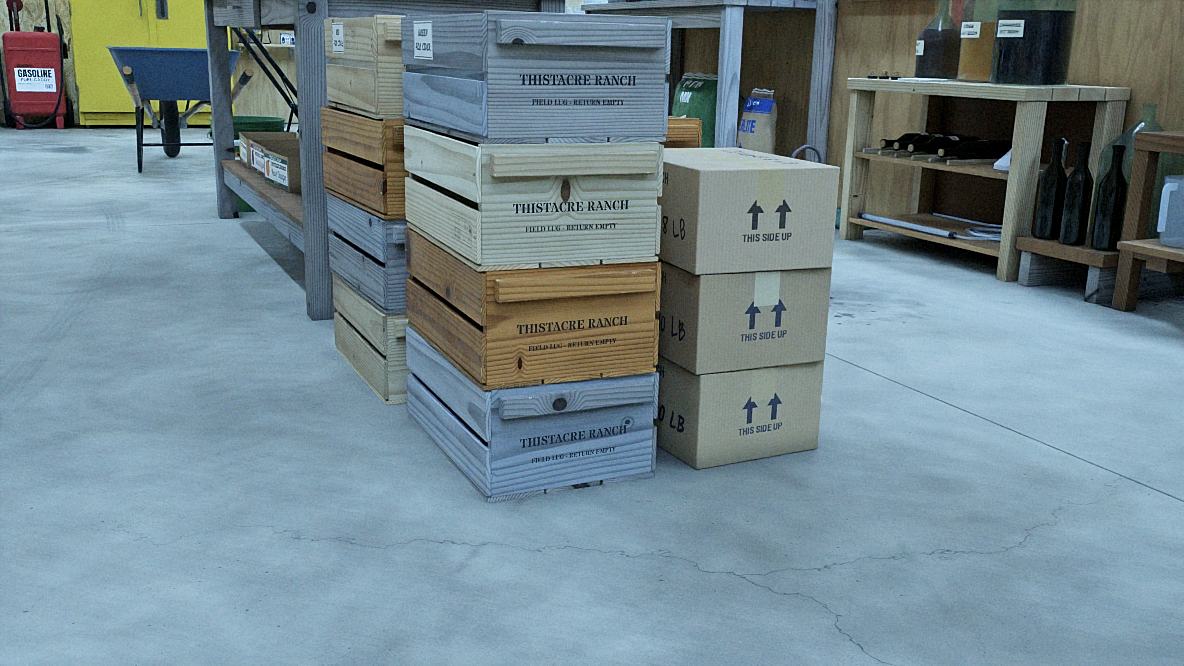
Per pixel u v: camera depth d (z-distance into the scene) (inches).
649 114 66.47
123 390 88.02
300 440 77.98
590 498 69.17
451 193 79.61
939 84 144.83
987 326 115.44
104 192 196.54
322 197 108.46
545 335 66.93
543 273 65.90
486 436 66.96
